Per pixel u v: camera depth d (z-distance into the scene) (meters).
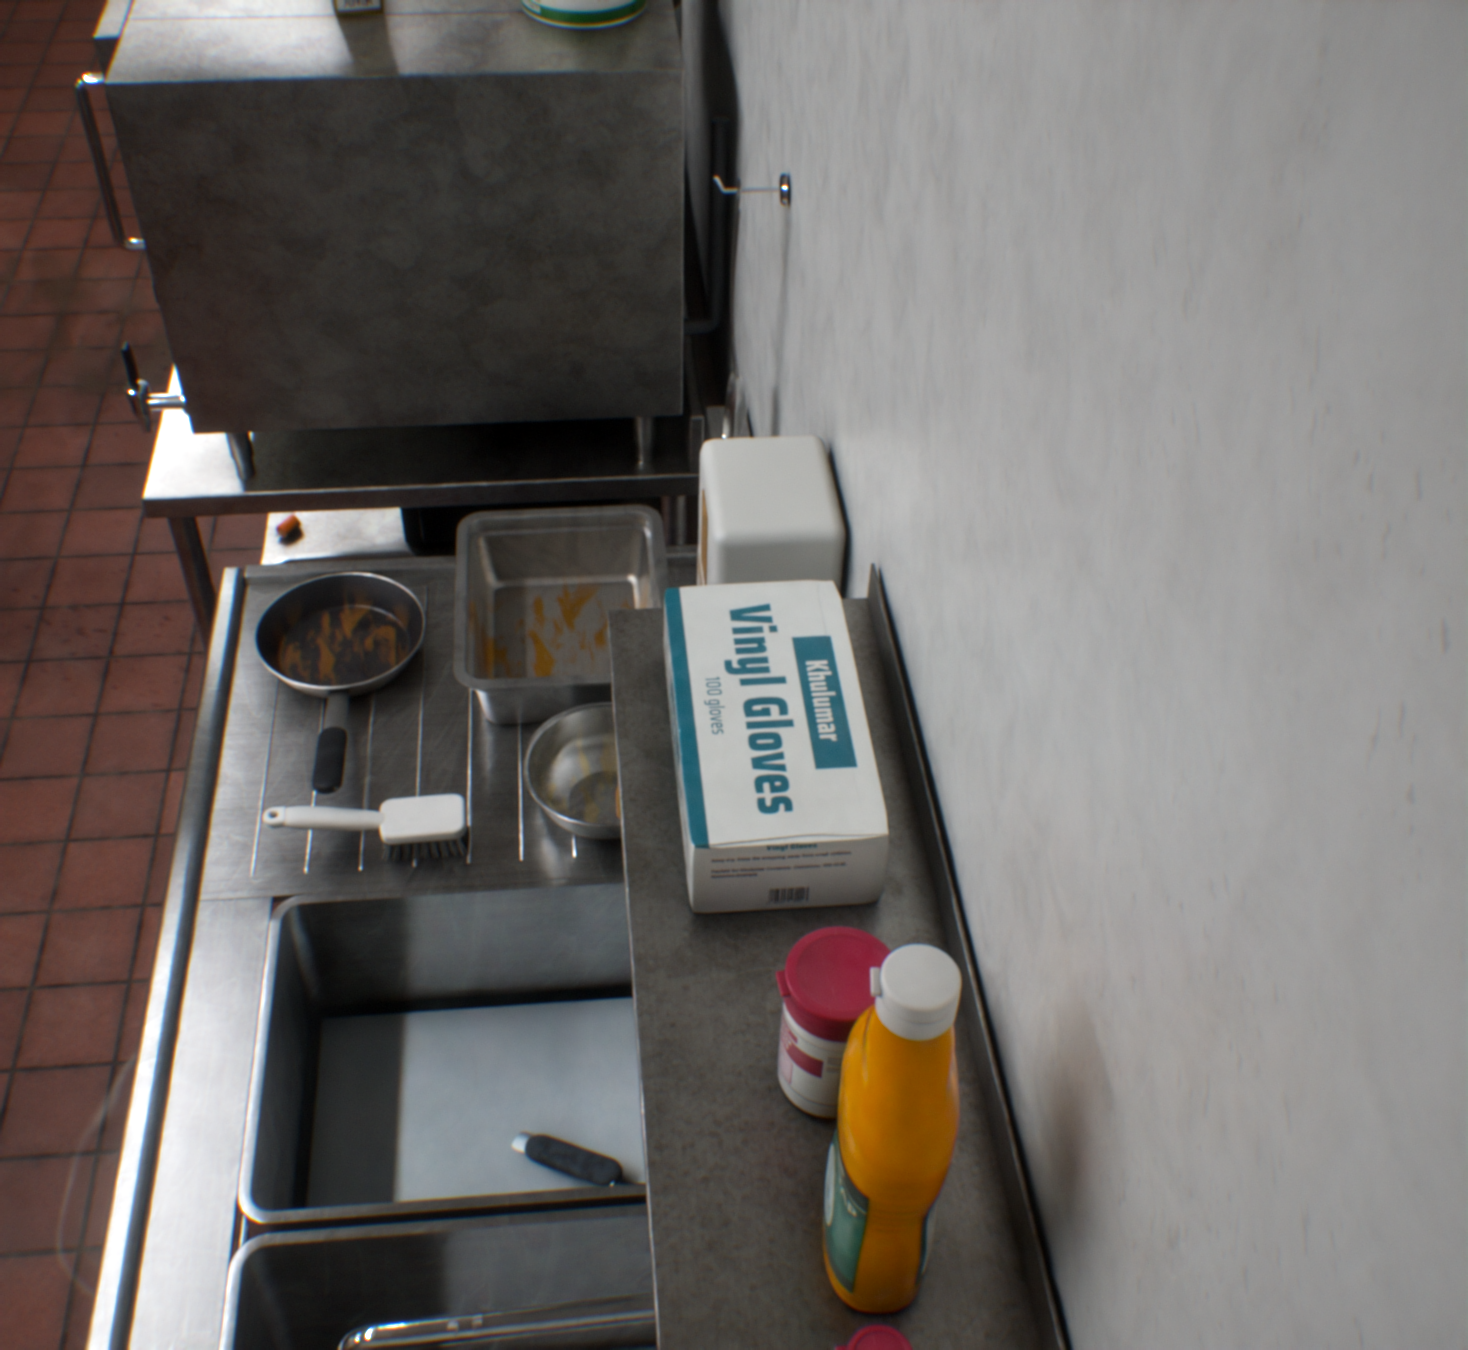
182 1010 1.738
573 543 2.188
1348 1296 0.514
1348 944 0.501
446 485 2.338
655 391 2.262
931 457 1.047
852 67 1.251
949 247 0.969
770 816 1.025
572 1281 1.672
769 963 1.028
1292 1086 0.548
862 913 1.057
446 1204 1.591
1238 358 0.561
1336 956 0.510
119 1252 1.532
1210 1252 0.631
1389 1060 0.479
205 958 1.785
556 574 2.215
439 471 2.358
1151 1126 0.692
